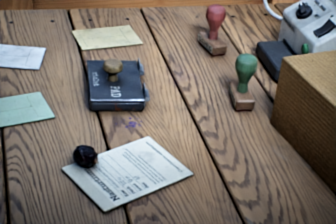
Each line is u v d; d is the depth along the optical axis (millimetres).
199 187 744
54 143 790
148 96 861
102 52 979
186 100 891
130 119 843
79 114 844
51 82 901
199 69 960
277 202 733
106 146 809
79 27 1038
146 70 947
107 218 692
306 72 785
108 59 878
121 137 810
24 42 985
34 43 985
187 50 1004
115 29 1037
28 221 680
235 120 859
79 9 1090
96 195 714
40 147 782
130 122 836
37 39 996
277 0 1260
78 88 894
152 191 728
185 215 705
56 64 941
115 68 865
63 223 681
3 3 1142
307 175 777
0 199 703
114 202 707
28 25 1030
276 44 993
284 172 778
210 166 777
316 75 781
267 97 912
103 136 813
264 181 761
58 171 748
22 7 1153
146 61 968
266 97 911
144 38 1026
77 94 882
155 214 702
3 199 703
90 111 851
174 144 807
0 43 977
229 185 750
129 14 1090
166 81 926
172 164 768
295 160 799
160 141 809
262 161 792
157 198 723
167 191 734
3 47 962
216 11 972
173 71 950
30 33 1010
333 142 742
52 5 1185
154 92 900
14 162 756
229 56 999
